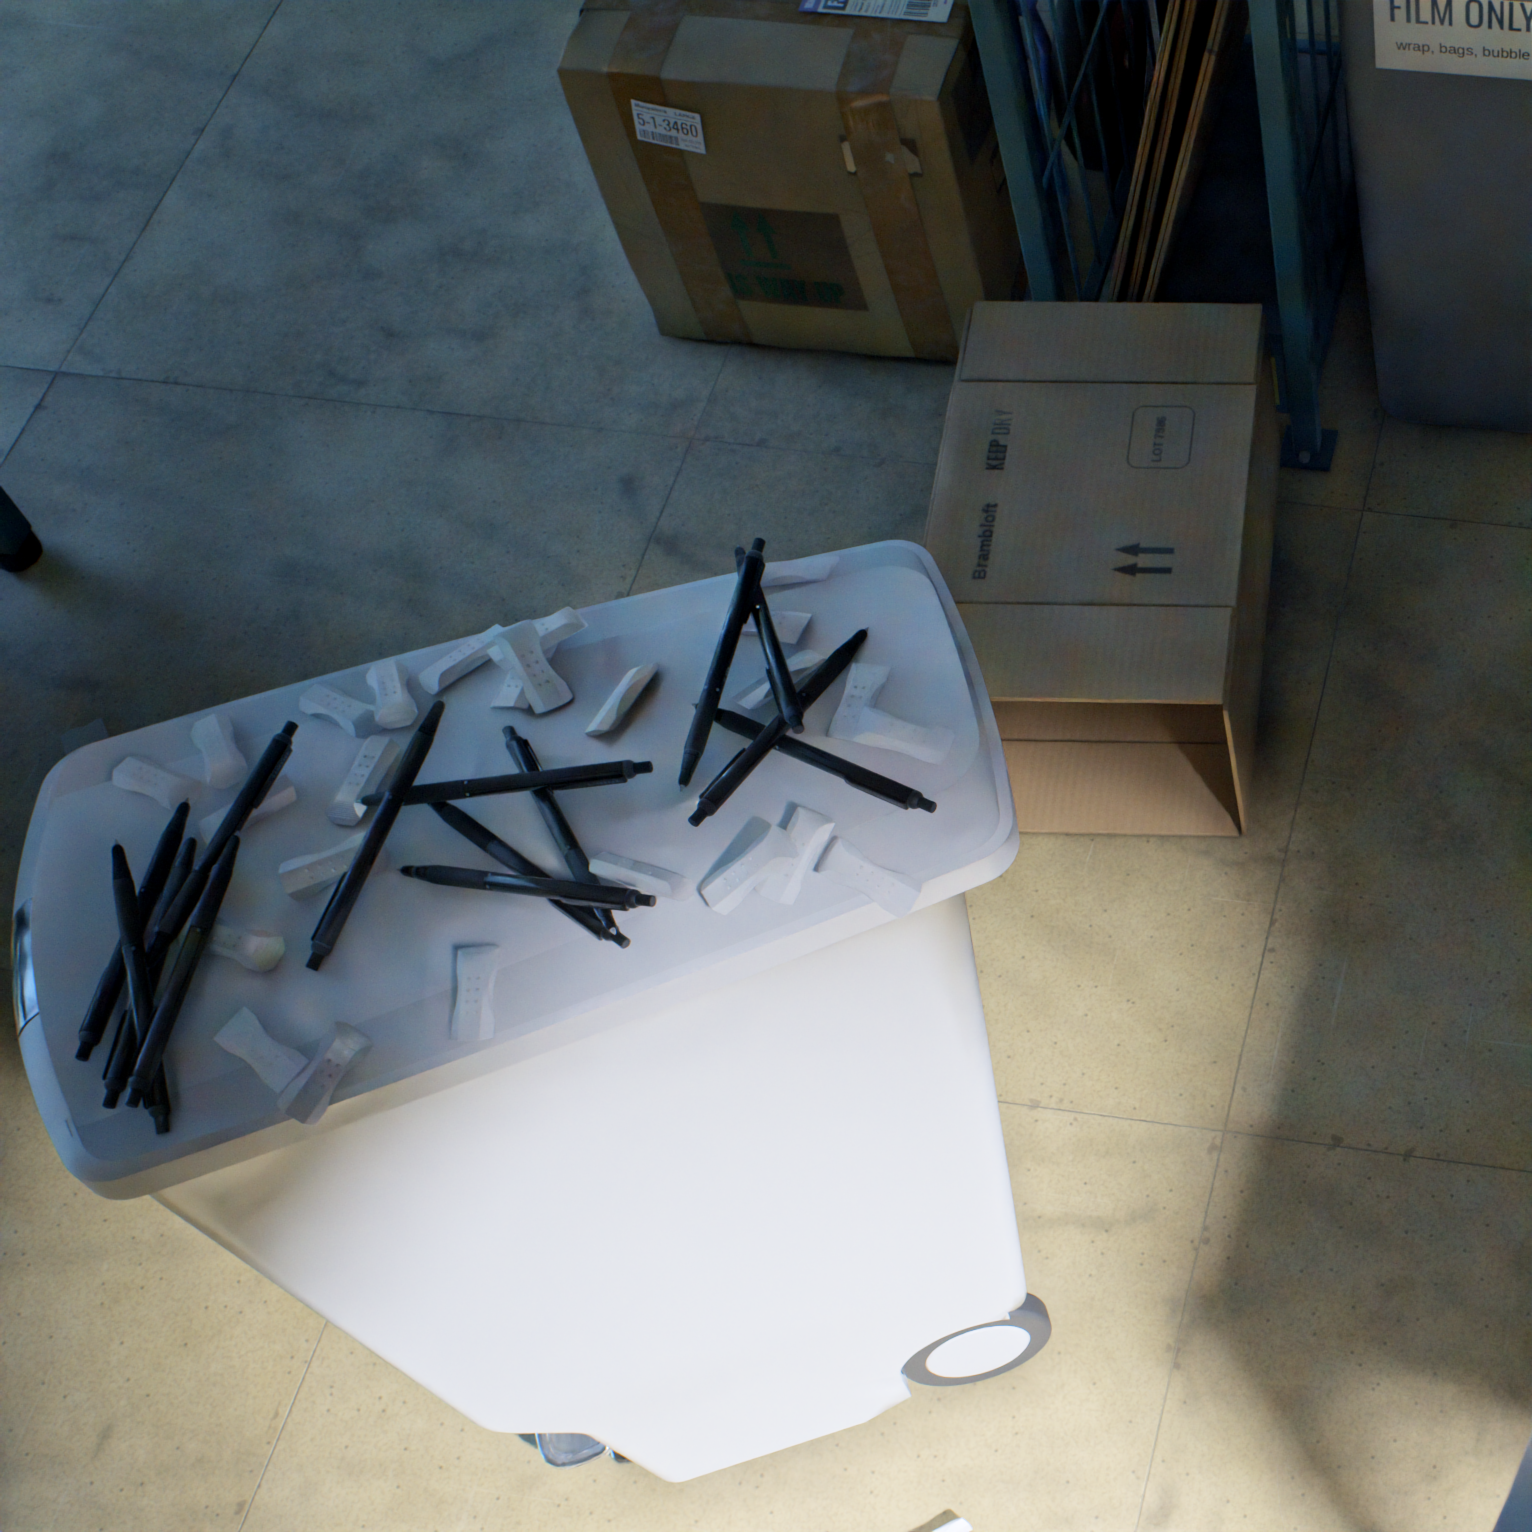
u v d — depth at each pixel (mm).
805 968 1184
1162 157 1902
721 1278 1412
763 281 2107
